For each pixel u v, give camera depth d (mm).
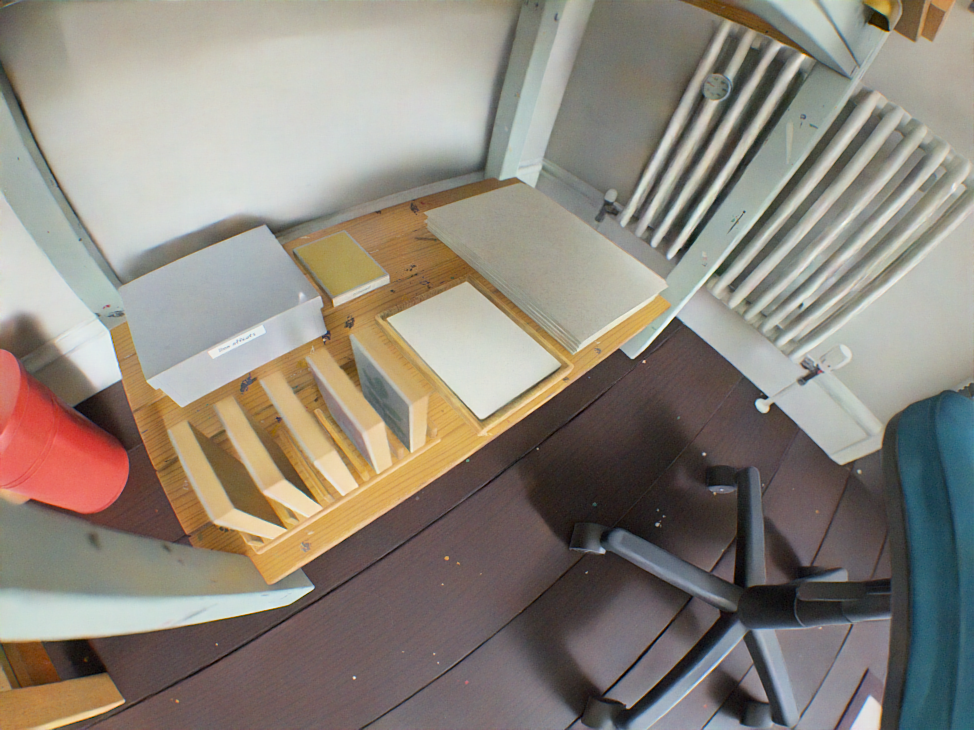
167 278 450
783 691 411
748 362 909
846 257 555
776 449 816
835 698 467
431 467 470
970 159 350
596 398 833
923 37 292
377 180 761
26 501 429
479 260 656
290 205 666
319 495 412
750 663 522
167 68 336
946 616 132
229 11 327
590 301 623
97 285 416
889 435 259
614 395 823
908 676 127
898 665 141
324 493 381
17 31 151
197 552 256
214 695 368
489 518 631
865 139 480
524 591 568
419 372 541
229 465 336
